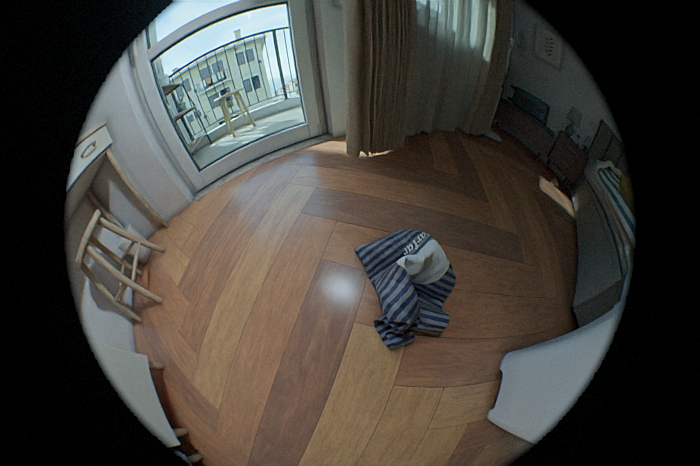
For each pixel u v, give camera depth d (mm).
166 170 423
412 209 519
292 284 393
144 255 393
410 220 494
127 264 253
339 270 412
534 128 736
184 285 369
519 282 326
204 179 661
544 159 923
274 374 253
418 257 293
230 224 521
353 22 216
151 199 424
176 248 462
